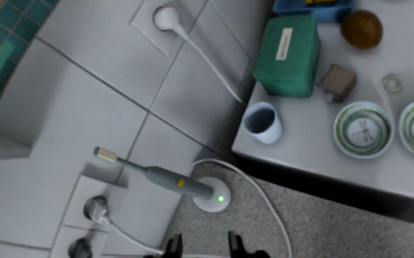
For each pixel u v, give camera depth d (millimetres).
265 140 396
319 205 318
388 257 235
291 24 405
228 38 498
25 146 221
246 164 651
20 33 210
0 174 215
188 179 351
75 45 265
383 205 391
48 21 232
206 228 403
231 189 410
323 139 365
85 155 301
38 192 254
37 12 219
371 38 327
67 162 281
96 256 319
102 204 309
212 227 398
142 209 393
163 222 438
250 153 432
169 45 368
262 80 402
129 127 350
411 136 277
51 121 258
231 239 224
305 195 336
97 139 312
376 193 320
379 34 322
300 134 392
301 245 307
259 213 364
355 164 320
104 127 317
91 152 307
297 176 447
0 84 204
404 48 335
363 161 315
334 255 276
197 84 449
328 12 416
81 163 297
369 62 366
